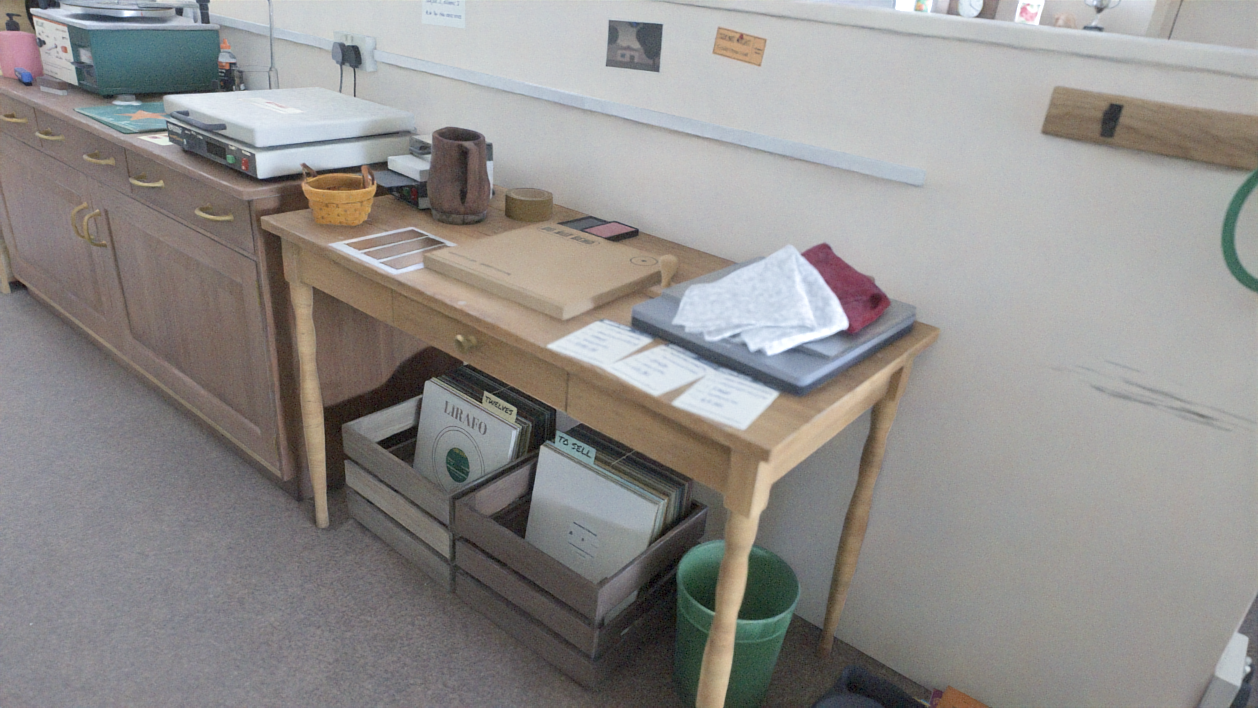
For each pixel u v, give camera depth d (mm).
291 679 1581
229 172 1788
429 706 1553
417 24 2088
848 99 1446
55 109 2191
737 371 1214
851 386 1203
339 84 2367
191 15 2684
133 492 2047
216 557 1865
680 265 1620
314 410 1843
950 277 1423
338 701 1545
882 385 1432
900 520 1623
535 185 1989
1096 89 1209
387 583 1838
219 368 2060
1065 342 1337
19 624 1643
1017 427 1425
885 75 1394
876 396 1427
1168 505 1310
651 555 1611
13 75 2507
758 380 1191
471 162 1637
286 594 1780
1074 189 1265
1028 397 1399
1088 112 1209
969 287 1408
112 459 2162
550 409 1938
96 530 1910
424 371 2246
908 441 1563
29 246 2743
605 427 1256
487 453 1912
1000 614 1546
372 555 1916
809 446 1249
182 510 2002
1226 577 1287
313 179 1676
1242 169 1117
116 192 2147
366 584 1829
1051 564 1457
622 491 1687
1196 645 1344
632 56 1703
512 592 1660
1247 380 1196
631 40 1694
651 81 1694
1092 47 1191
